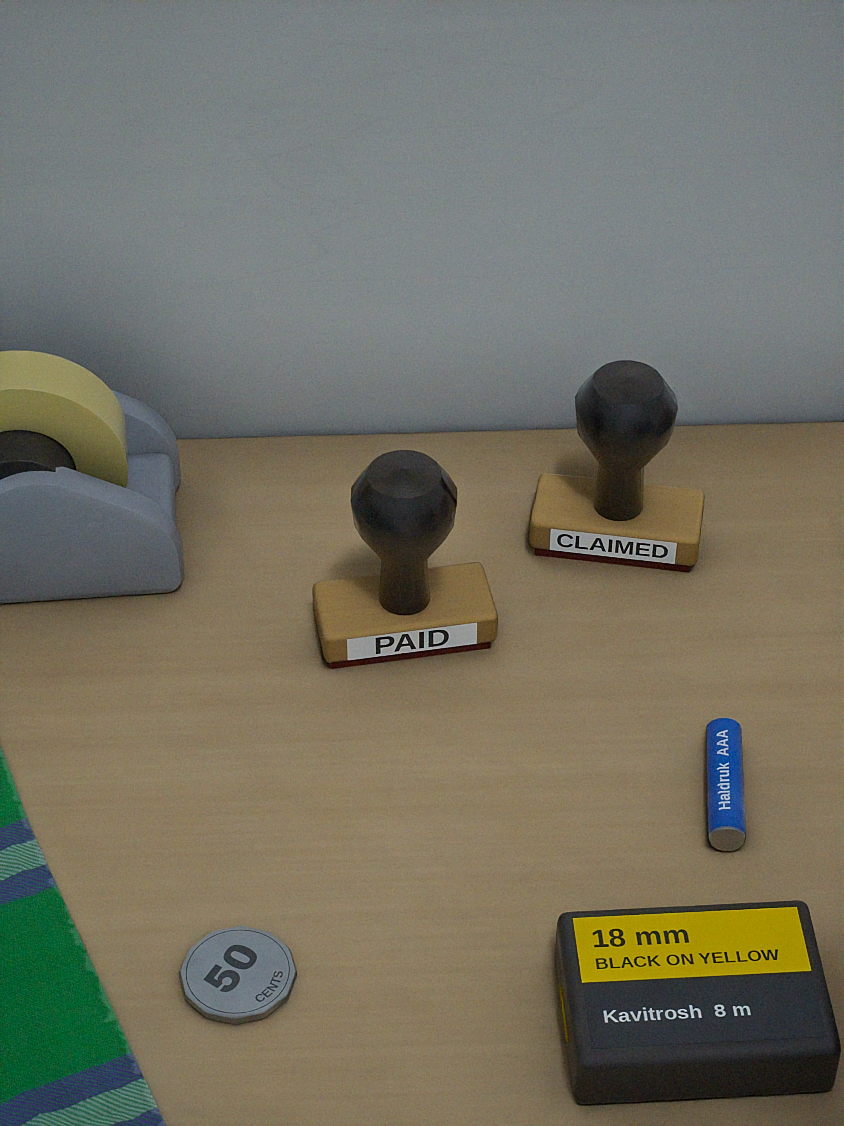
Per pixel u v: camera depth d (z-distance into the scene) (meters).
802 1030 0.597
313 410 0.800
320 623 0.714
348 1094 0.607
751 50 0.711
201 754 0.694
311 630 0.733
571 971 0.612
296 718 0.705
